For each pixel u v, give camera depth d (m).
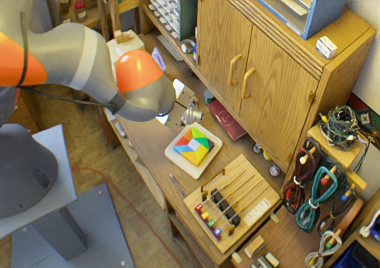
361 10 1.008
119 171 1.678
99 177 1.608
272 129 1.025
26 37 0.509
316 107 0.848
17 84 0.515
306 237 1.079
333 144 0.852
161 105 0.840
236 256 0.968
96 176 1.605
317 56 0.800
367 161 1.197
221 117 1.274
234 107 1.146
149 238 1.466
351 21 0.954
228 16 0.989
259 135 1.092
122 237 1.411
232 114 1.174
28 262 1.217
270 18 0.866
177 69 1.479
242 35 0.970
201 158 1.154
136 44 1.399
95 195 1.515
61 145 1.041
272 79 0.939
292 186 0.982
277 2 0.910
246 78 0.965
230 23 0.993
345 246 0.914
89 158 1.666
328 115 0.865
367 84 1.084
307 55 0.815
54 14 1.434
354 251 1.013
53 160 0.968
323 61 0.792
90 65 0.632
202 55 1.186
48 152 0.962
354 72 0.985
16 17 0.503
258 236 1.003
